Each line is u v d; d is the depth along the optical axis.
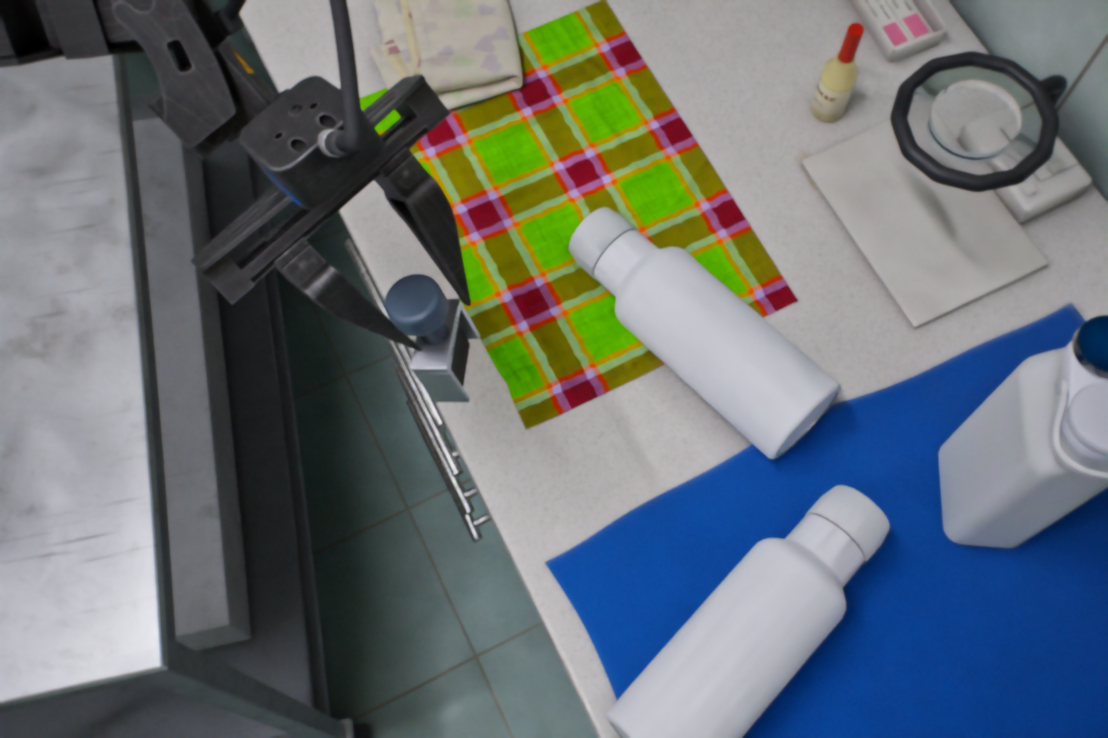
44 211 0.979
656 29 0.982
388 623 1.666
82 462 0.896
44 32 0.551
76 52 0.524
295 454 1.551
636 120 0.947
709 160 0.934
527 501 0.825
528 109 0.951
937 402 0.850
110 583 0.861
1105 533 0.815
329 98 0.490
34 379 0.922
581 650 0.785
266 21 0.984
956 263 0.891
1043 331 0.872
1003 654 0.784
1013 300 0.885
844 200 0.912
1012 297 0.886
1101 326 0.637
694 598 0.797
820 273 0.895
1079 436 0.625
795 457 0.834
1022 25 0.926
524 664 1.644
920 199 0.912
